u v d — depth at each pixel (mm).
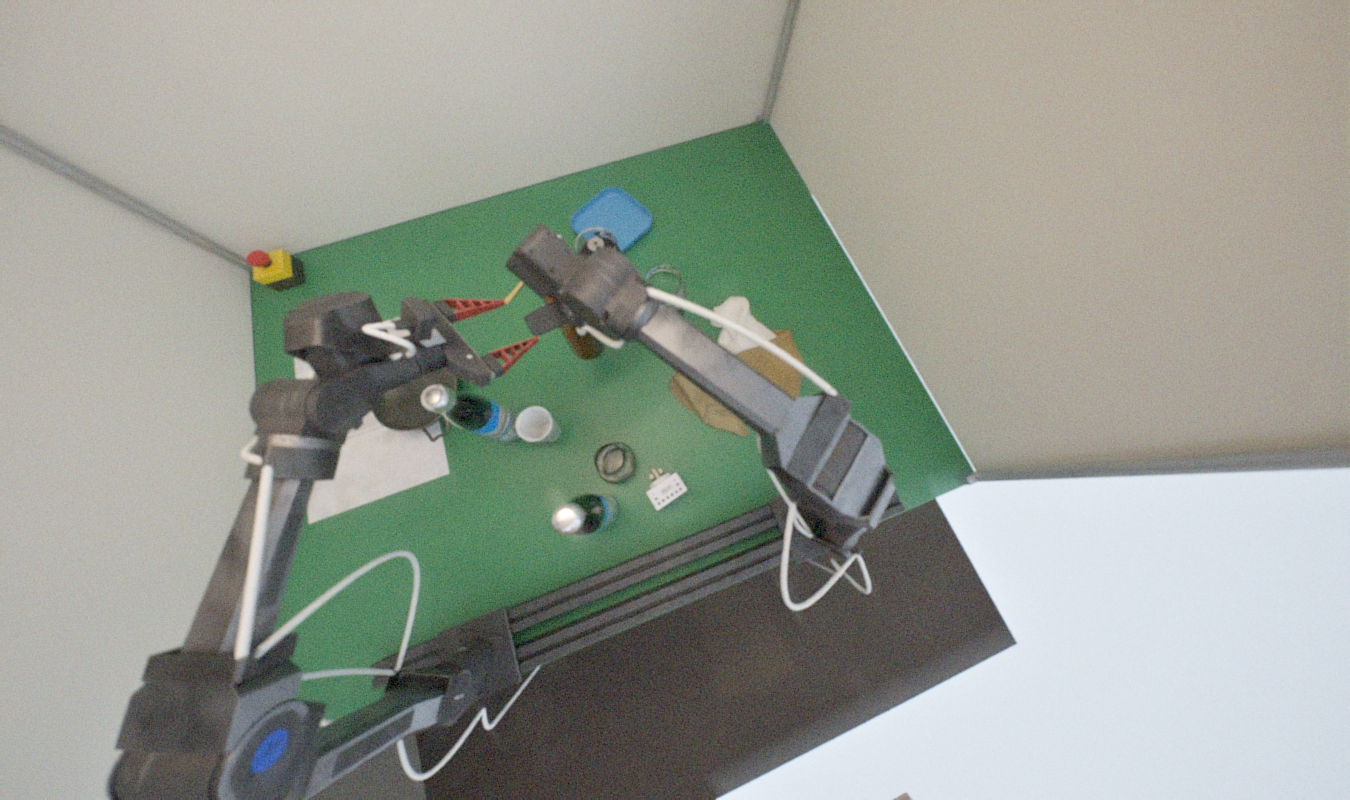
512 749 1220
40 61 499
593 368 809
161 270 695
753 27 789
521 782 1195
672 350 303
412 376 407
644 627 1322
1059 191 465
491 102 745
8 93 513
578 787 1192
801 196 942
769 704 1257
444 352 426
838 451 318
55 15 470
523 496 732
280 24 549
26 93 519
